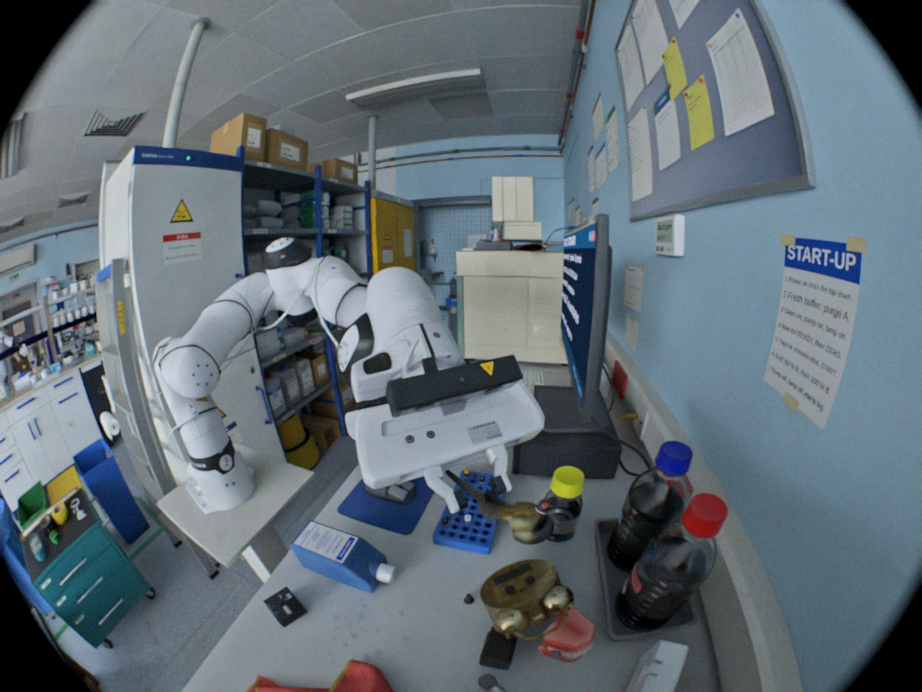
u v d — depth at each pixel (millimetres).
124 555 550
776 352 295
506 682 236
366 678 224
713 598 249
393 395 247
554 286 1183
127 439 841
